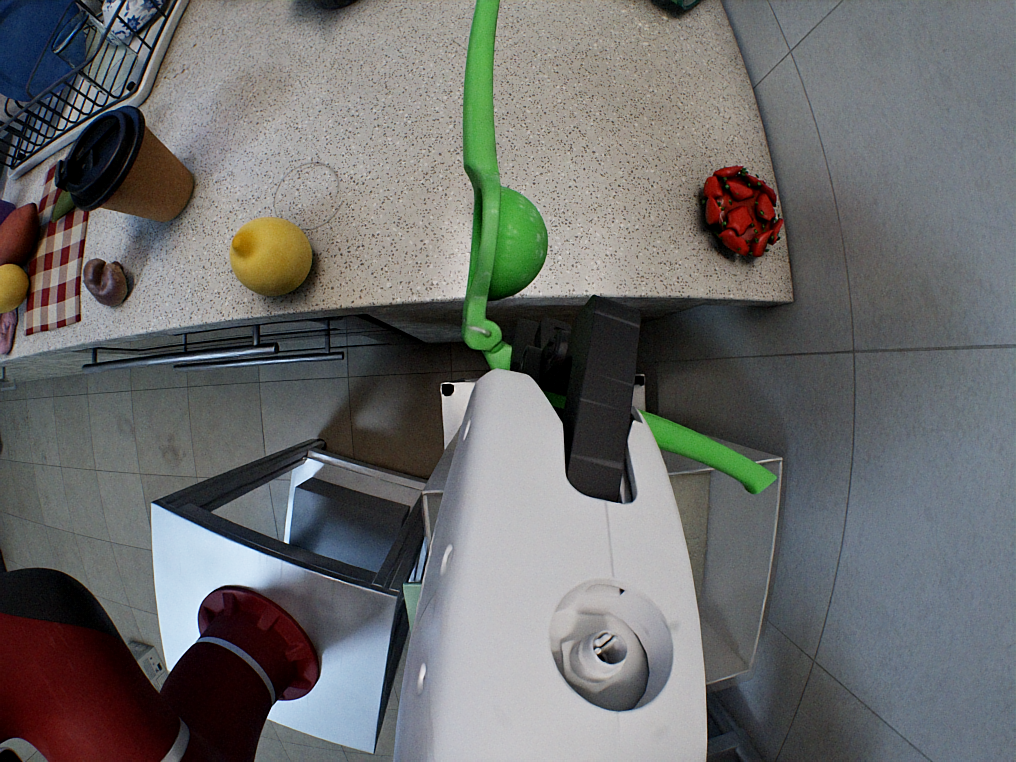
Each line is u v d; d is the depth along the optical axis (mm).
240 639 387
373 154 302
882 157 204
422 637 61
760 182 302
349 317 492
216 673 317
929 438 196
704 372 543
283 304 301
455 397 713
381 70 298
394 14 295
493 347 170
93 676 134
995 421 141
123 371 1029
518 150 313
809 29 224
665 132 323
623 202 322
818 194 286
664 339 674
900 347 222
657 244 325
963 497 162
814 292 314
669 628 56
